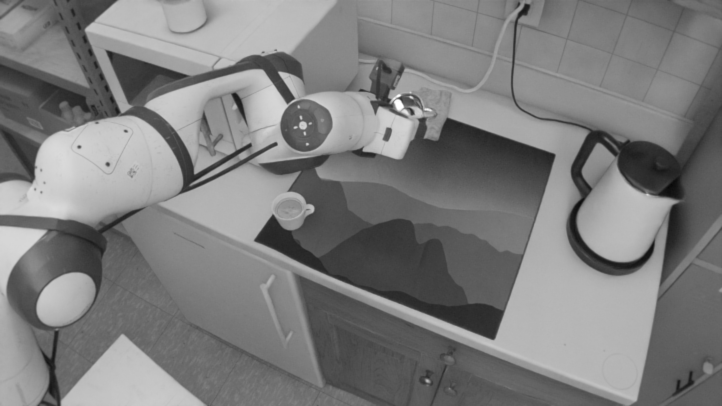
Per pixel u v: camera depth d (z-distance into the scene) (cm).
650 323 90.6
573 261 99.0
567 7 102.2
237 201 108.6
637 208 84.7
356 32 119.2
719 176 89.8
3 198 52.0
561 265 98.5
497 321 92.1
